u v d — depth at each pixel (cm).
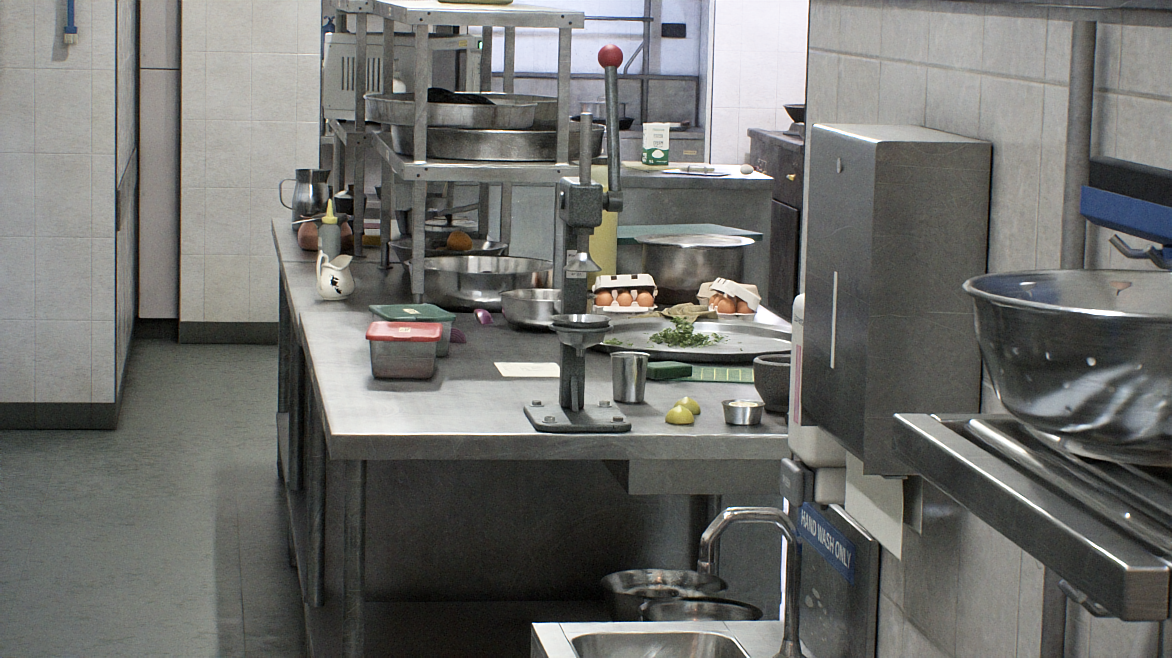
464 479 616.5
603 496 621.9
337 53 785.4
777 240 1303.2
